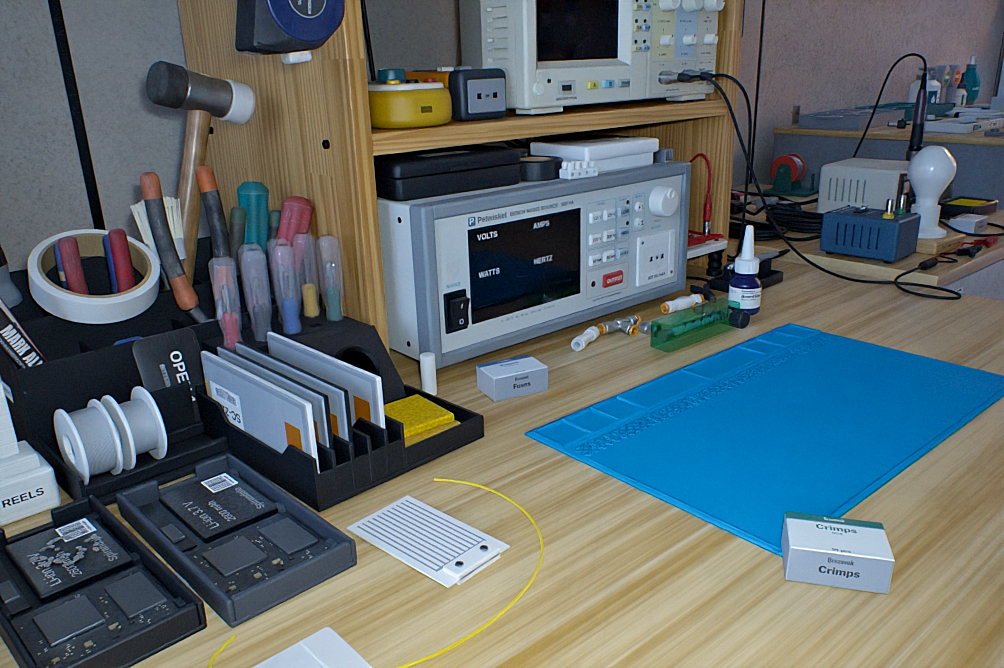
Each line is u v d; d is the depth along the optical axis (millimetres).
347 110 657
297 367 559
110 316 624
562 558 463
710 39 925
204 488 532
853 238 1085
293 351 608
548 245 776
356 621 417
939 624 402
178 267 657
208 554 461
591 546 474
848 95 1960
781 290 959
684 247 915
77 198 907
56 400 586
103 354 602
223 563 453
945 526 482
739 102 1677
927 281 1008
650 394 675
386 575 453
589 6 821
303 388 524
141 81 921
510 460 577
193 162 697
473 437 601
